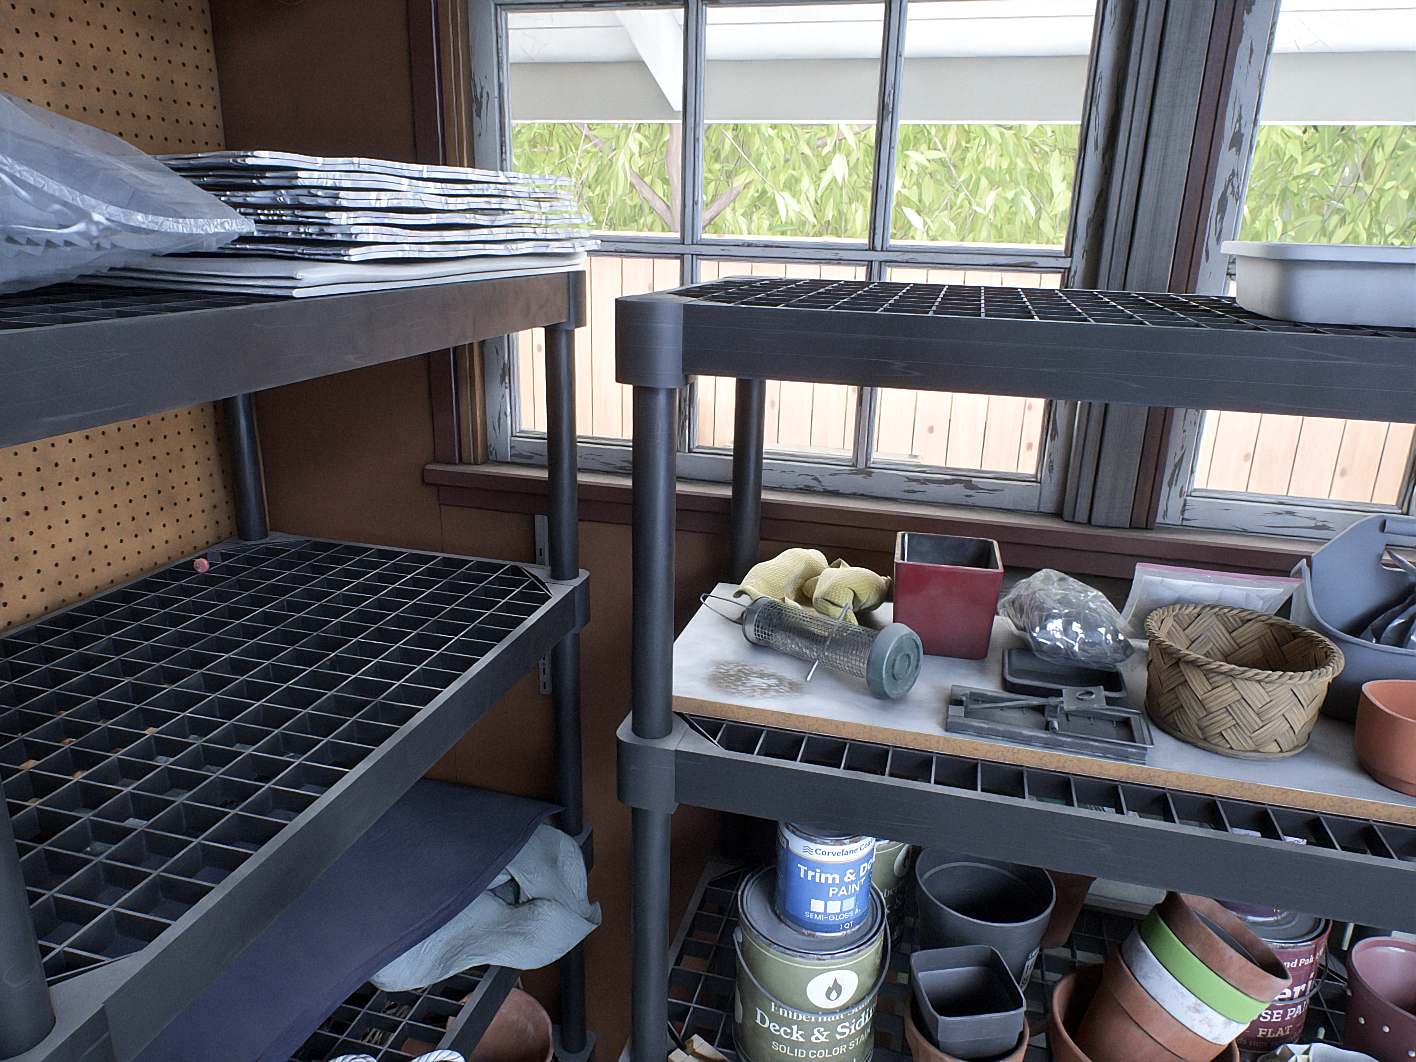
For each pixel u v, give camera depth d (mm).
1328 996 1261
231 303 737
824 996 1032
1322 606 1043
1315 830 873
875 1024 1194
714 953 1287
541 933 1270
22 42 1131
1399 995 1116
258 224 870
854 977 1037
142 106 1300
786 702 1006
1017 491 1320
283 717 1012
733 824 1448
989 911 1258
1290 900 830
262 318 706
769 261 1330
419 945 1231
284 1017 1075
